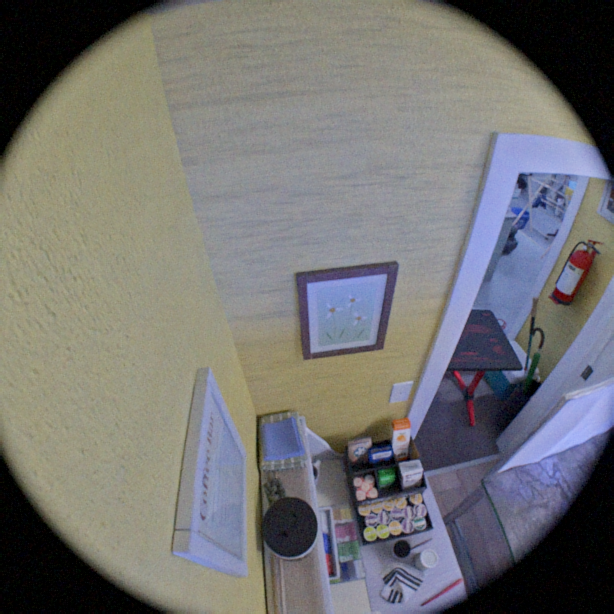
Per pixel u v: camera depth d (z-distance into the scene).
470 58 0.460
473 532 1.625
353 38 0.434
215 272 0.693
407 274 0.768
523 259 3.965
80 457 0.189
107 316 0.254
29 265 0.167
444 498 1.813
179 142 0.507
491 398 2.357
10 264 0.150
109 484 0.215
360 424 1.269
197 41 0.410
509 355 1.776
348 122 0.522
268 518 0.769
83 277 0.224
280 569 0.746
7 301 0.146
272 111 0.496
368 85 0.484
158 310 0.368
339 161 0.566
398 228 0.677
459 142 0.563
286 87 0.474
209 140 0.513
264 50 0.433
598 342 1.197
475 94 0.504
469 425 2.188
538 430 0.870
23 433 0.143
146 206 0.361
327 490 1.263
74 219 0.217
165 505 0.302
